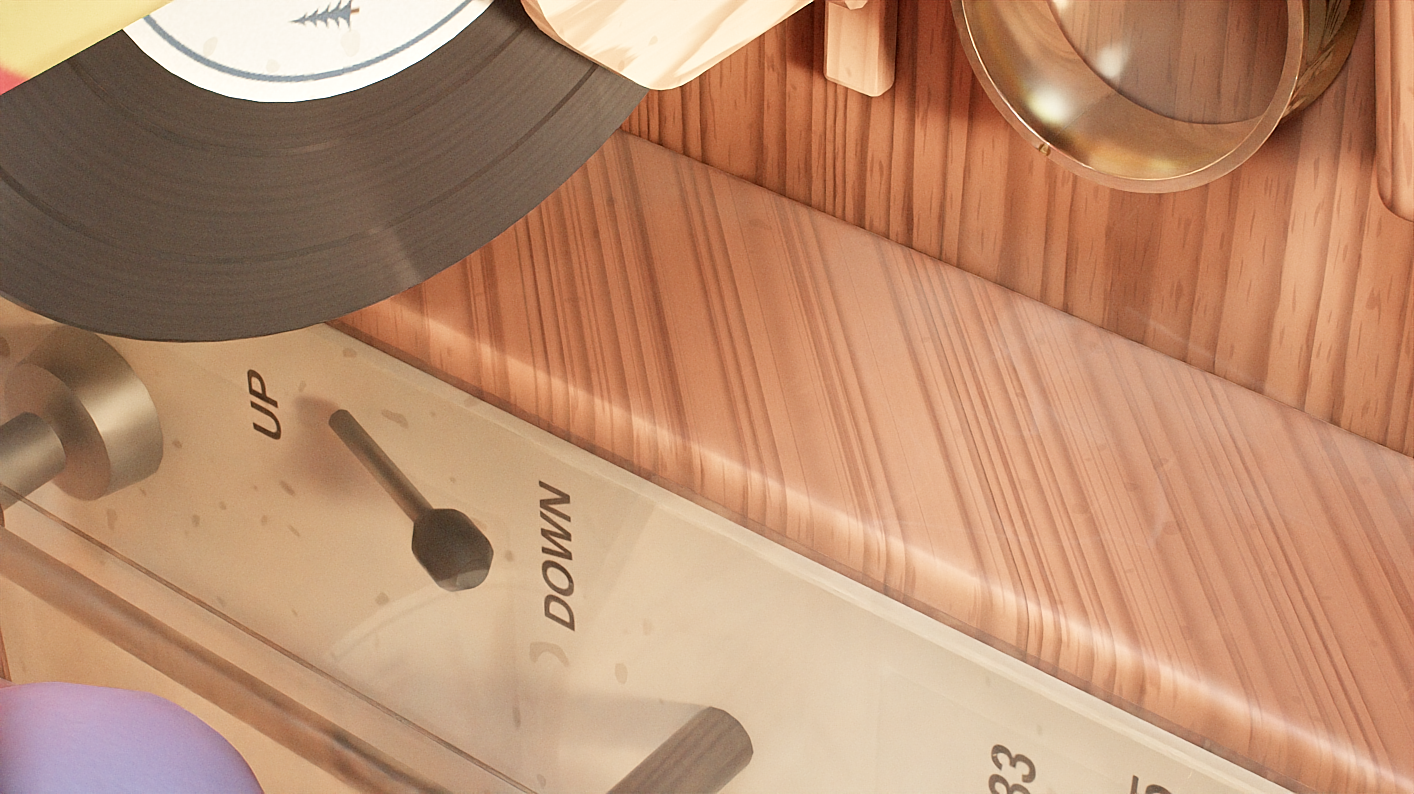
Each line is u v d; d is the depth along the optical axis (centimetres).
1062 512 43.2
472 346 46.8
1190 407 45.3
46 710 8.3
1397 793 38.6
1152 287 47.9
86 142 40.7
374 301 45.9
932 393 45.6
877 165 50.5
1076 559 42.3
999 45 45.1
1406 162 39.7
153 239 42.4
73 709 8.3
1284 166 44.9
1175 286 47.5
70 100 40.1
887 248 48.9
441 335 47.1
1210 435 44.7
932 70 48.6
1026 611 41.6
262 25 41.7
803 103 50.9
